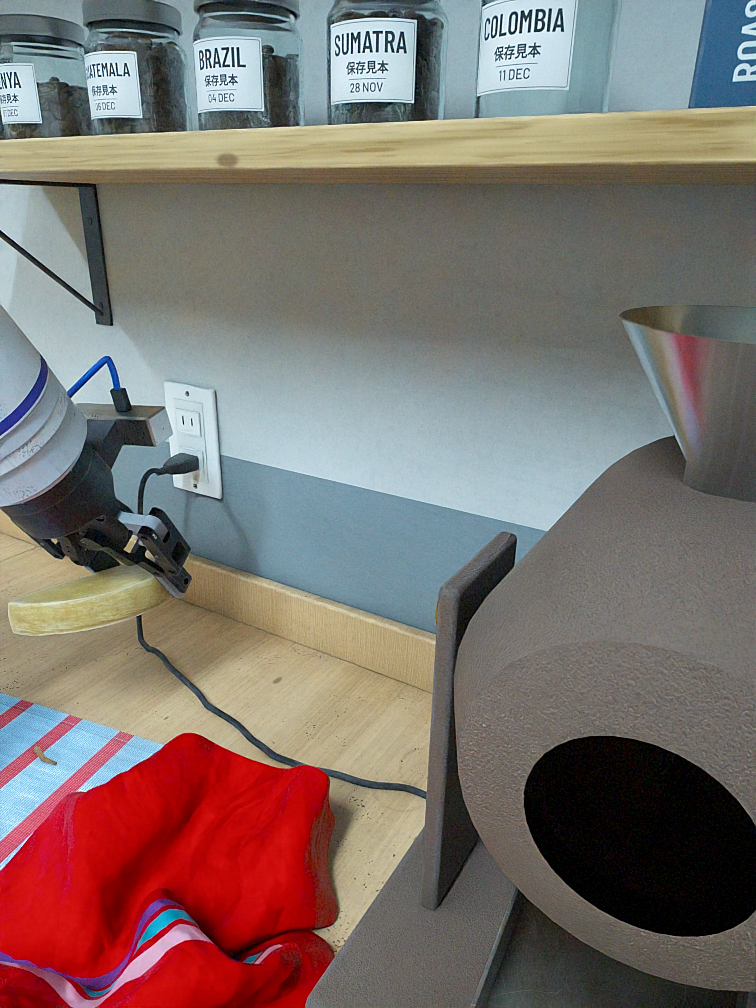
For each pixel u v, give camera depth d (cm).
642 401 51.6
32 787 56.7
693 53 43.3
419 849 39.6
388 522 66.9
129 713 65.7
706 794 29.2
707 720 18.6
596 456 54.6
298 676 71.3
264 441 71.6
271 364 67.9
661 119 28.3
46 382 44.6
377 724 64.9
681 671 18.9
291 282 63.7
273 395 69.1
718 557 20.6
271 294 65.3
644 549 21.6
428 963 33.6
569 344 52.9
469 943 34.5
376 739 63.1
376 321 60.6
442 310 57.2
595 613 20.7
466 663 25.2
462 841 37.4
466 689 24.2
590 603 21.1
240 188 63.2
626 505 25.3
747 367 20.5
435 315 57.6
